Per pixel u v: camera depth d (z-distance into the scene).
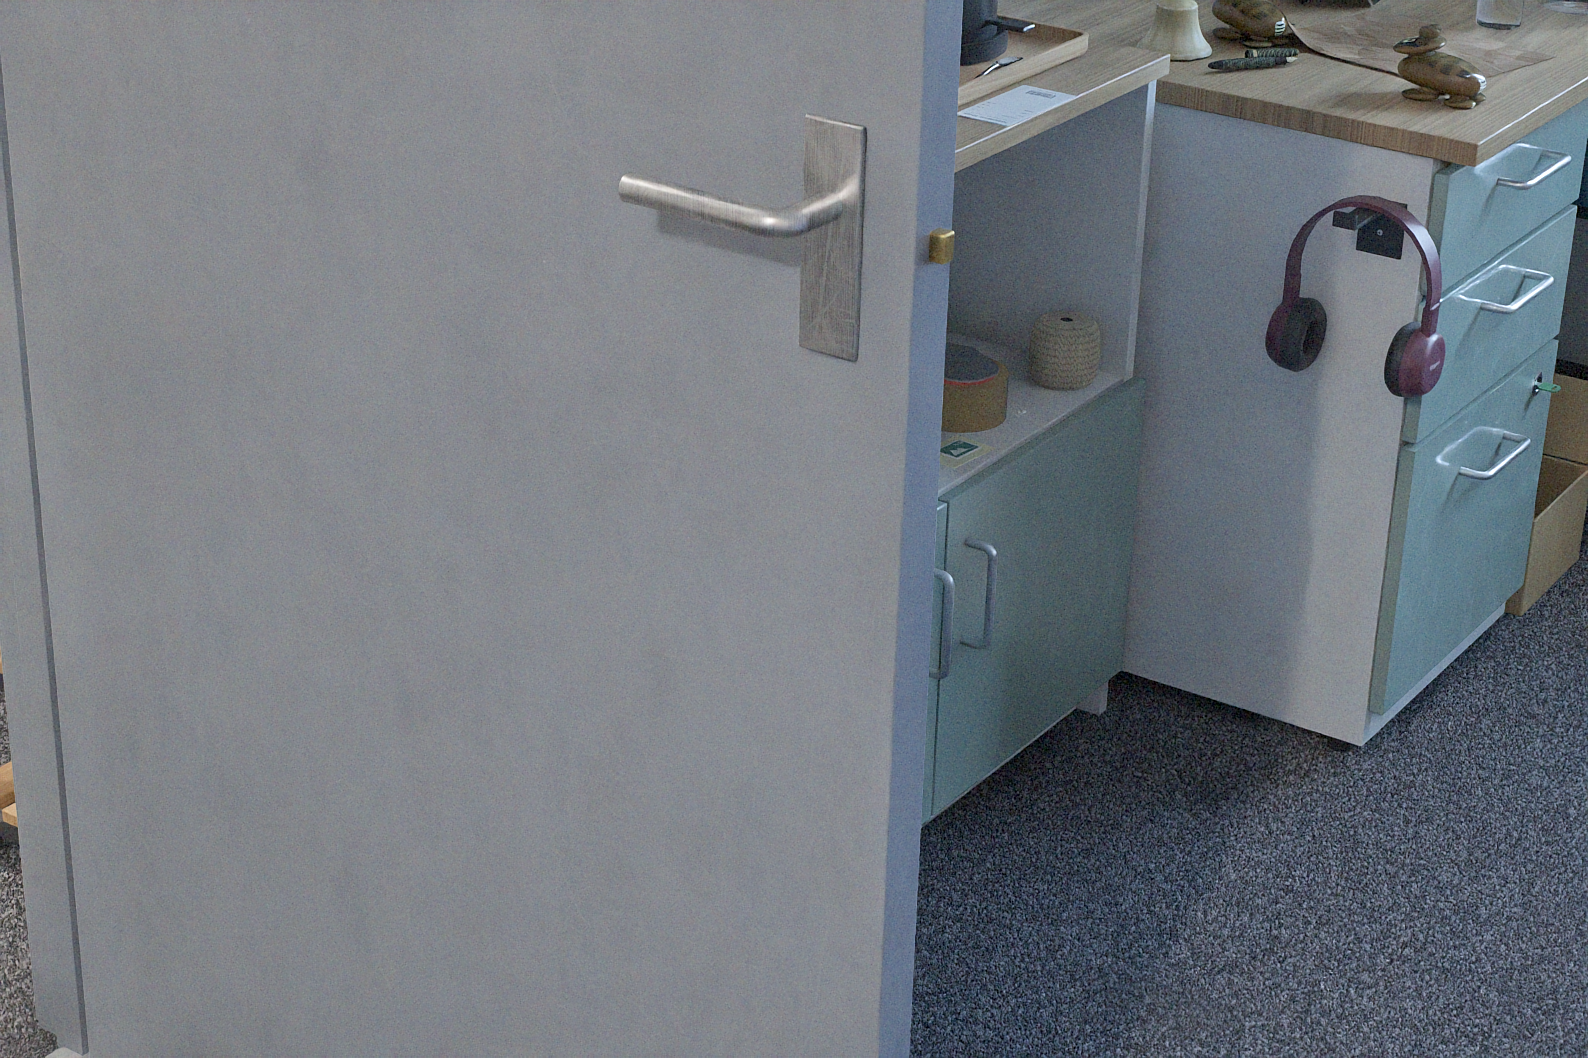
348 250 2.114
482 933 2.278
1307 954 2.949
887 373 1.867
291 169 2.120
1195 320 3.218
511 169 1.996
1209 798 3.230
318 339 2.163
